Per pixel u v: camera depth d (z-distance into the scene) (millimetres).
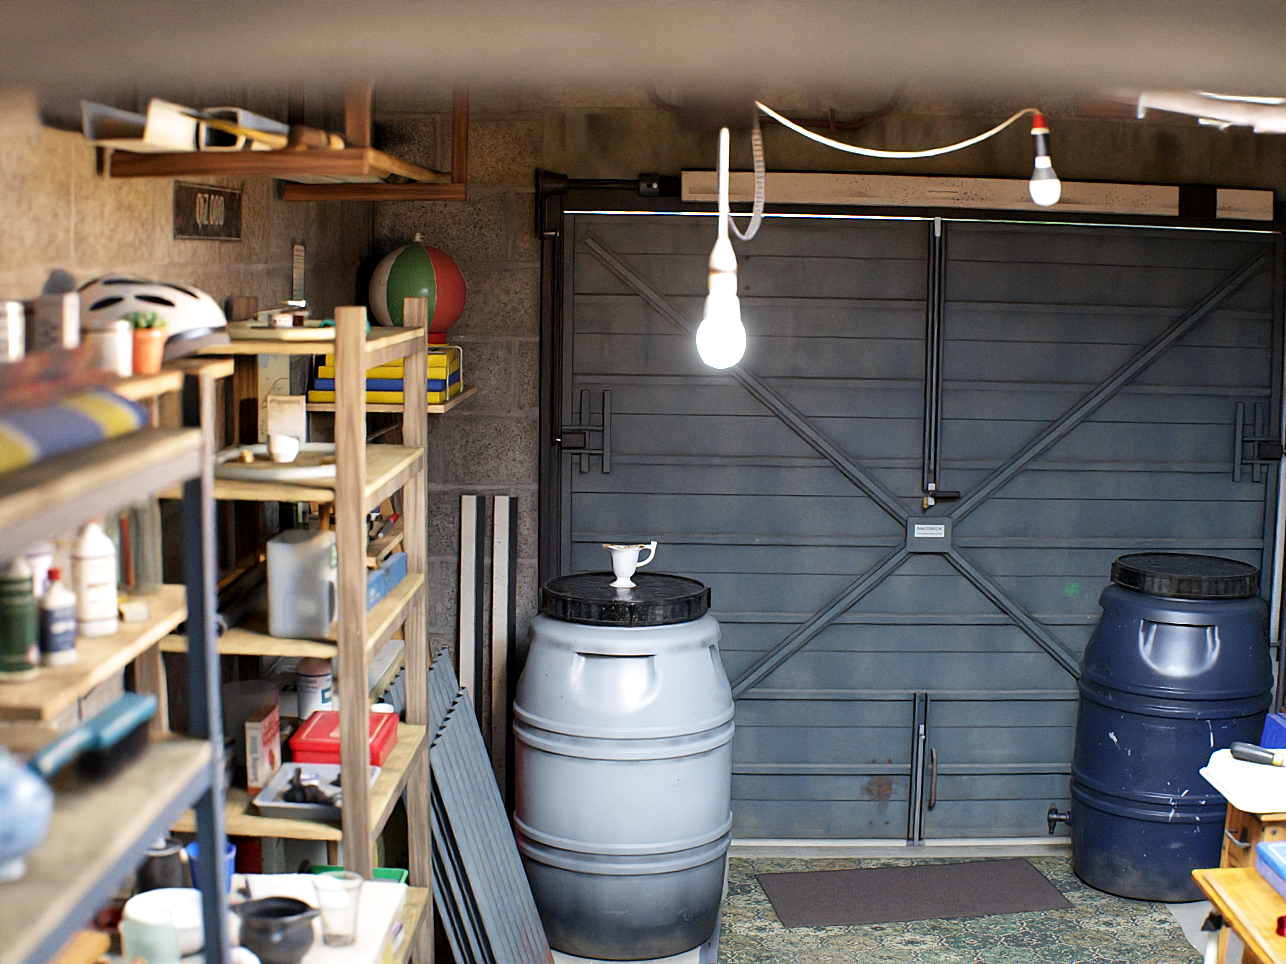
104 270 2822
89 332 2341
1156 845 4935
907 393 5479
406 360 3606
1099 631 5085
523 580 5512
